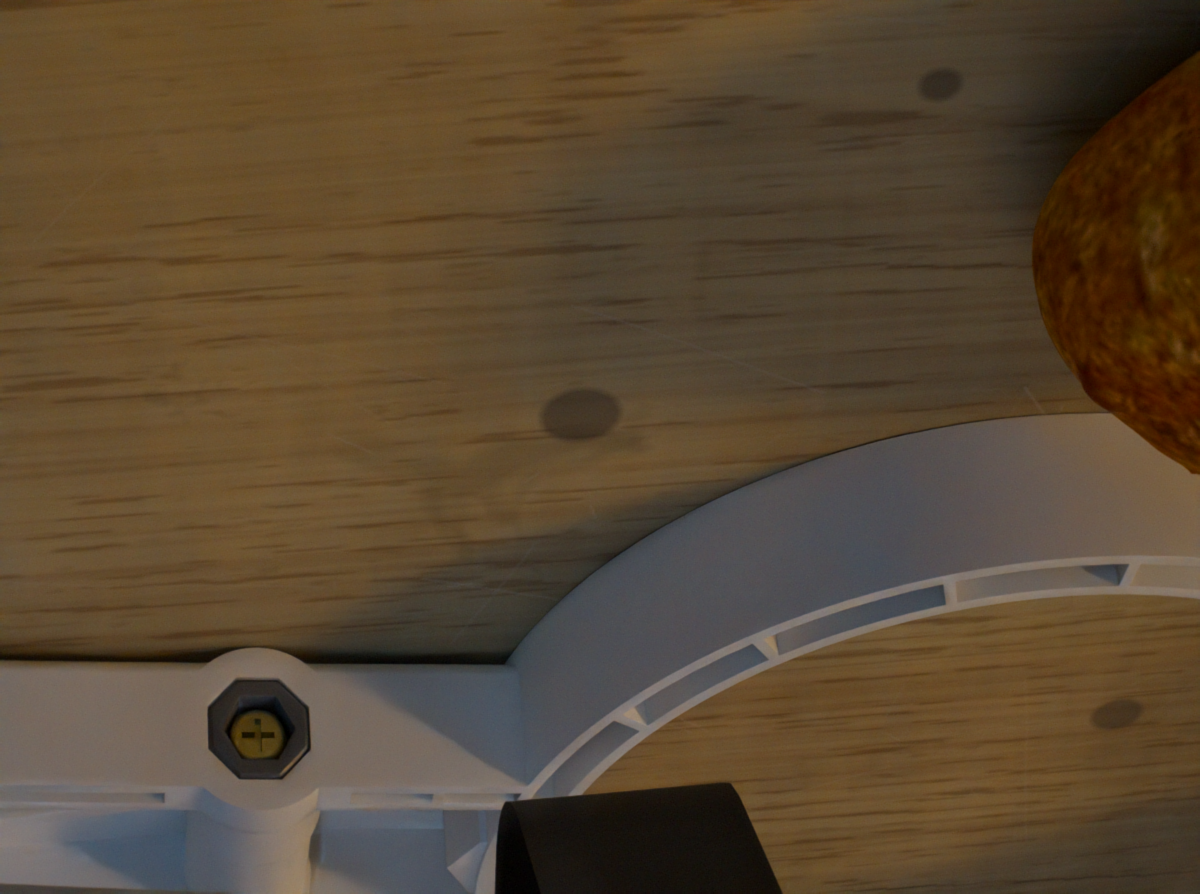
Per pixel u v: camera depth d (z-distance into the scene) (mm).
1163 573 340
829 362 330
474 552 353
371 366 323
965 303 324
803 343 327
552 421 334
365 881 392
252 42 281
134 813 380
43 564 346
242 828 356
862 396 336
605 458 340
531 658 366
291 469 336
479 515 347
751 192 306
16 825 356
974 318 327
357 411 329
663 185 304
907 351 330
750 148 301
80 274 305
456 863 375
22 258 302
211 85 285
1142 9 290
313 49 283
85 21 277
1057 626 380
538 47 286
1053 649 384
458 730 362
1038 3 288
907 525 336
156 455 331
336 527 346
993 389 337
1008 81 296
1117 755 408
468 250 309
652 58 289
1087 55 294
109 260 304
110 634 359
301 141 293
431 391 327
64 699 355
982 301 324
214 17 278
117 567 348
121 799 354
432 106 291
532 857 65
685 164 302
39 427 325
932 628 377
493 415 332
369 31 282
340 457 335
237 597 355
